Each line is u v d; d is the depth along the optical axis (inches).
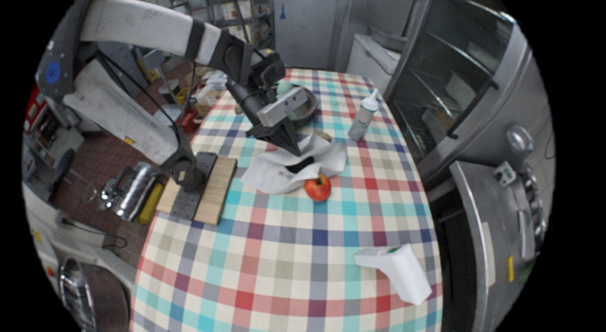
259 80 11.11
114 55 59.39
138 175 37.09
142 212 36.36
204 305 8.95
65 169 22.13
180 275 10.12
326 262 11.35
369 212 13.76
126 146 60.33
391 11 45.44
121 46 62.02
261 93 11.13
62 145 64.28
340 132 19.99
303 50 94.67
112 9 2.34
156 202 42.08
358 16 51.38
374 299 9.30
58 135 75.97
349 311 8.95
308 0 67.32
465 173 12.40
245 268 11.00
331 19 75.19
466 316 9.50
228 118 21.50
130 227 38.67
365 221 13.27
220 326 8.08
